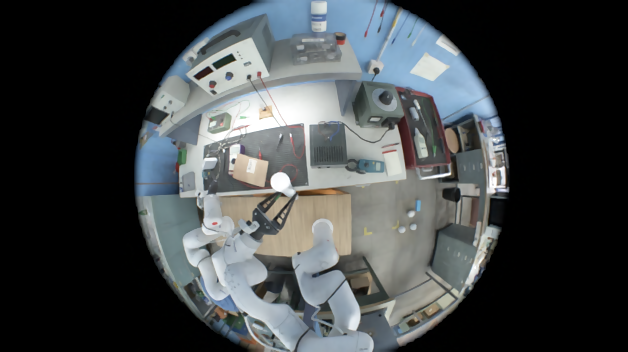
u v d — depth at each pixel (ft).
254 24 0.484
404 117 1.983
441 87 1.669
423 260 4.523
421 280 4.458
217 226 1.229
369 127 1.989
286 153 1.987
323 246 1.196
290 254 2.081
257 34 0.530
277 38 0.974
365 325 1.568
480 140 1.969
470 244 2.271
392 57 1.311
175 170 4.013
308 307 2.024
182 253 2.640
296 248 2.088
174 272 1.783
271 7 0.469
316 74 0.991
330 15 0.695
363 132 2.015
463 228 3.470
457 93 1.609
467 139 2.924
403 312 4.331
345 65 0.978
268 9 0.487
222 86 0.855
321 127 1.664
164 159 3.208
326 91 2.045
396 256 4.546
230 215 2.103
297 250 2.086
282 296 4.433
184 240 1.068
